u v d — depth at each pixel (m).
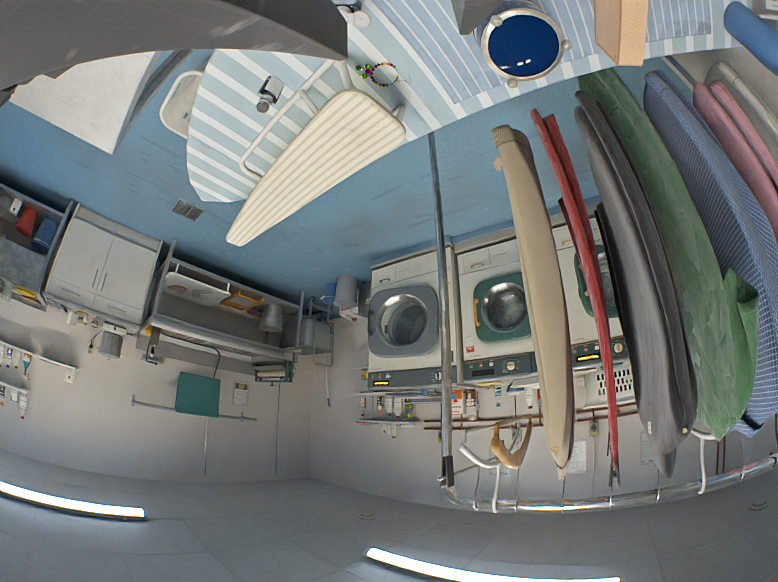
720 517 0.778
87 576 0.466
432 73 0.383
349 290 3.150
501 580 1.051
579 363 1.638
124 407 2.210
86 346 2.005
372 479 3.280
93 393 1.961
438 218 0.864
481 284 2.180
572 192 0.480
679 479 1.448
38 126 0.877
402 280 2.629
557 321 0.399
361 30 0.318
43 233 1.483
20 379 1.288
